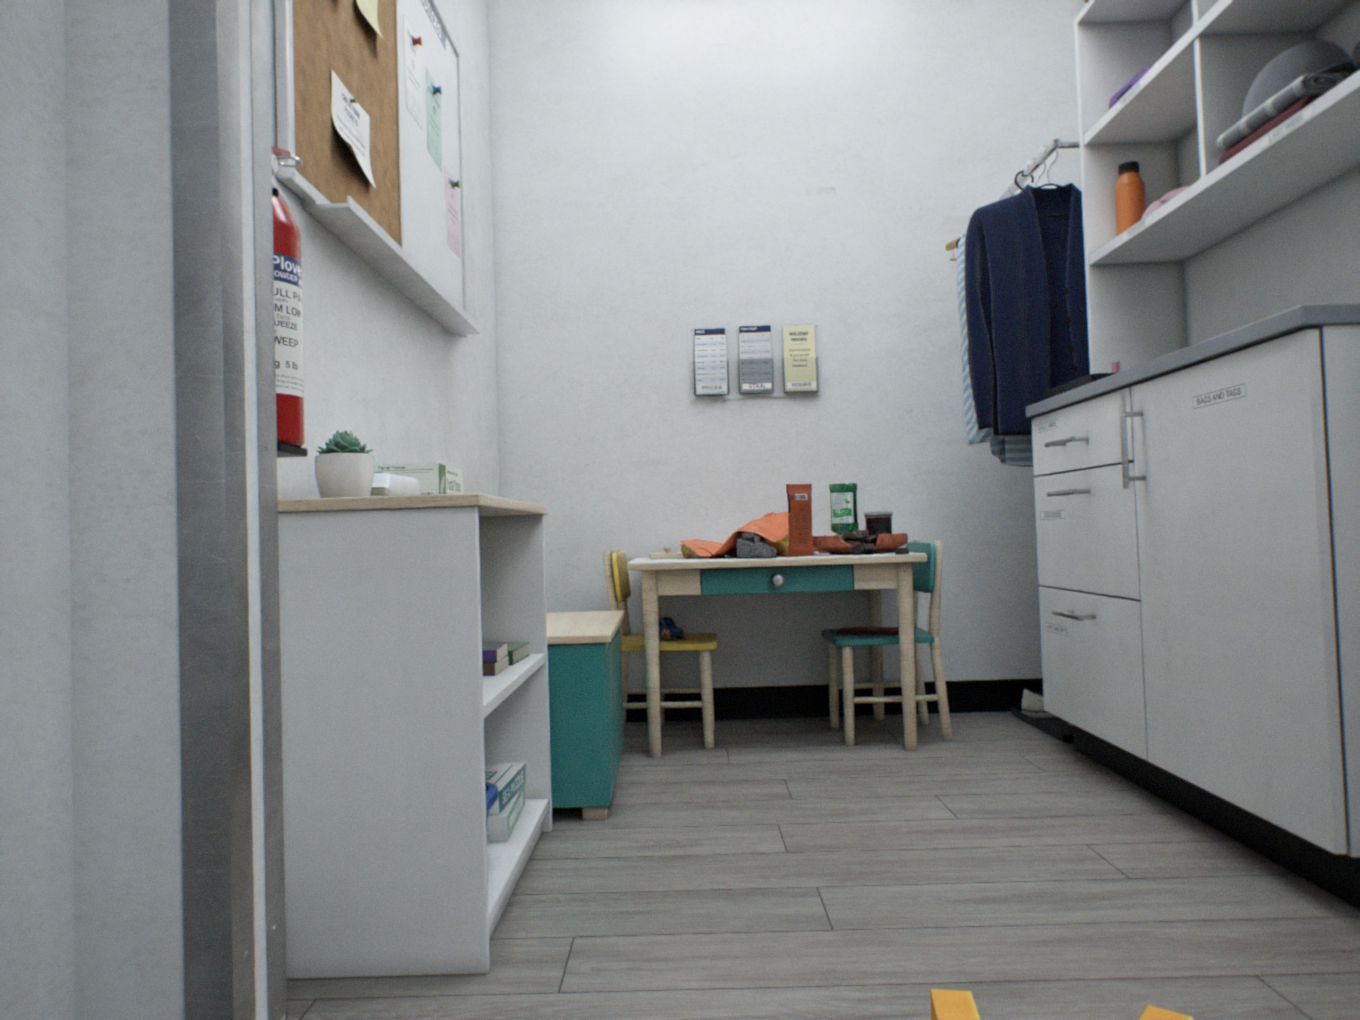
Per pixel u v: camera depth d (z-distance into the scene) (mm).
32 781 883
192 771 937
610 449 3170
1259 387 1571
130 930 934
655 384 3174
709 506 3159
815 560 2585
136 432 950
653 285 3185
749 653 3142
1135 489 2014
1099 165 2606
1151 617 1962
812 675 3137
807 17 3206
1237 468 1641
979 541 3143
